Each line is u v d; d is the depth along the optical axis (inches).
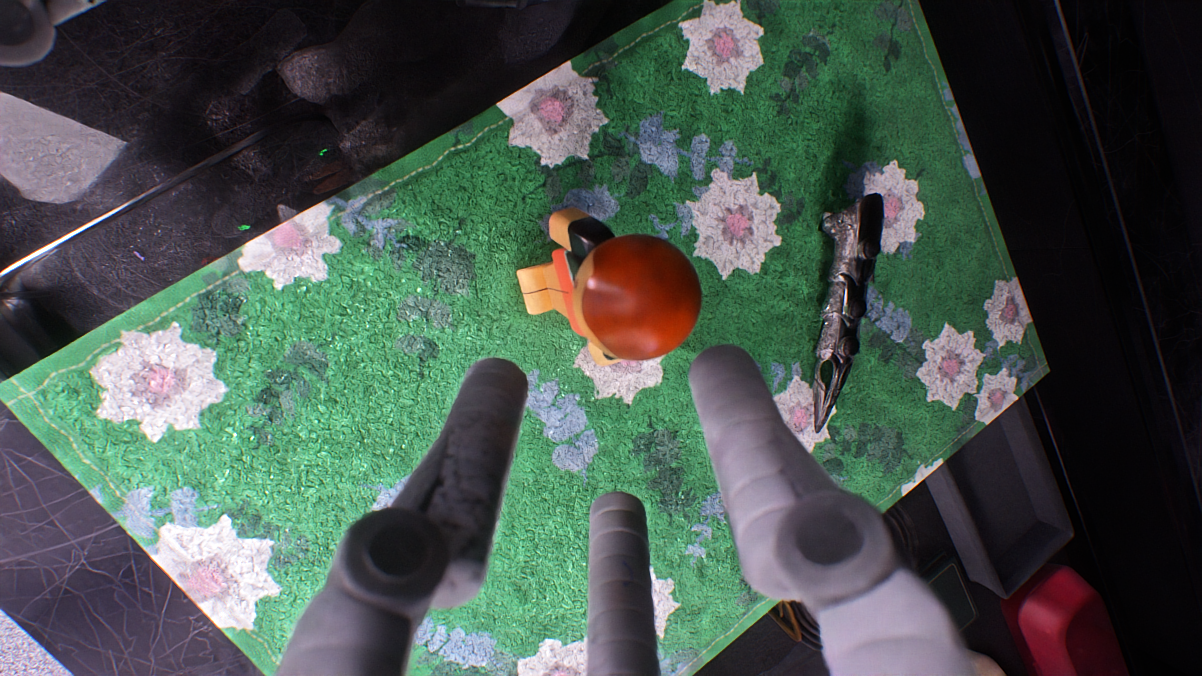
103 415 6.57
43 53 3.48
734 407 3.47
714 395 3.69
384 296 7.32
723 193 8.54
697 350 8.74
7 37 3.30
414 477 3.14
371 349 7.35
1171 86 10.93
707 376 3.89
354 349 7.29
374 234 7.19
